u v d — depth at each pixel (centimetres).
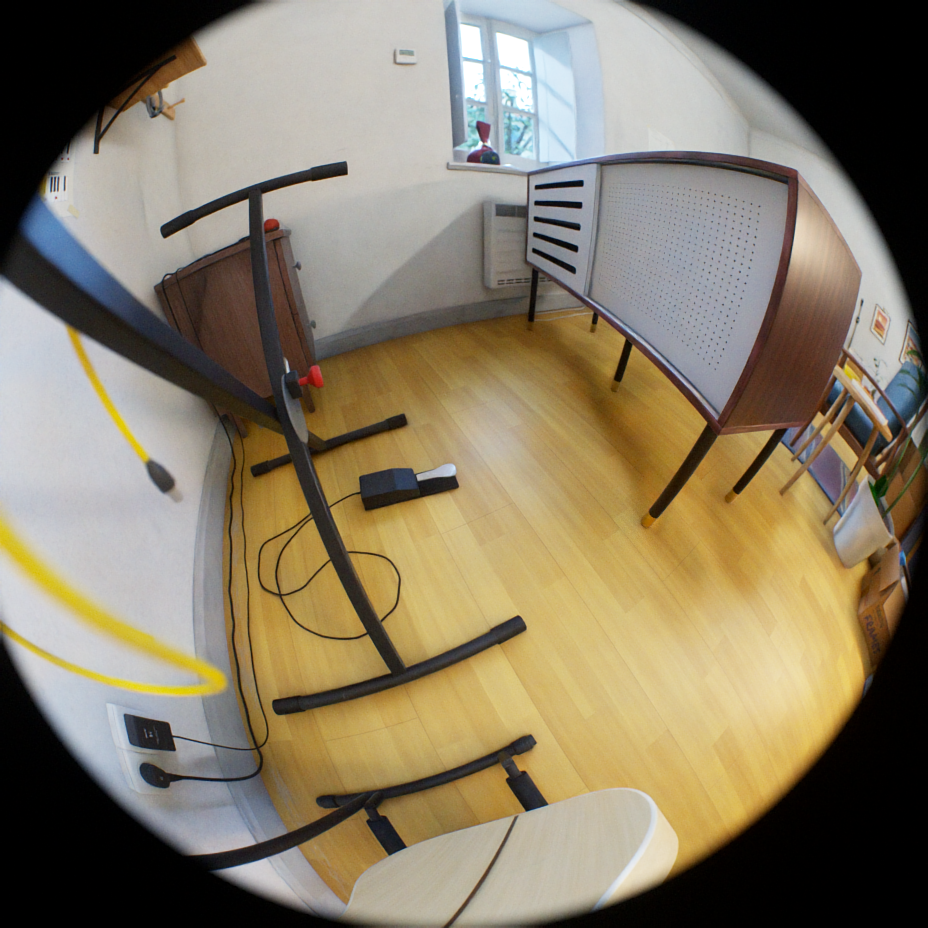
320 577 57.1
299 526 66.4
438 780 26.9
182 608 36.6
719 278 28.7
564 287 85.0
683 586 48.7
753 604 39.3
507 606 52.1
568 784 24.5
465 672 43.3
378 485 68.4
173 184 42.4
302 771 26.5
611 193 48.1
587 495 69.4
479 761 29.6
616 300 61.6
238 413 27.0
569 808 14.7
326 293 110.1
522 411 93.6
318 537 64.3
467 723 36.3
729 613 40.4
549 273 95.2
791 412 31.7
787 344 21.5
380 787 26.4
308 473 37.8
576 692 38.1
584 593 52.1
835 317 14.8
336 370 119.1
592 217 57.7
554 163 127.6
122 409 34.4
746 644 33.2
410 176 88.3
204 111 27.8
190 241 65.8
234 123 40.5
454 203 103.4
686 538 56.9
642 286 50.1
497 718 36.6
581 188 57.1
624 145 93.7
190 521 51.9
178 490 13.8
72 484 18.1
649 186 35.1
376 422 92.8
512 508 68.4
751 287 22.8
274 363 36.5
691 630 41.0
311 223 87.2
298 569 58.2
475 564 59.0
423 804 24.1
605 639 44.6
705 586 47.1
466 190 100.4
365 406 99.2
